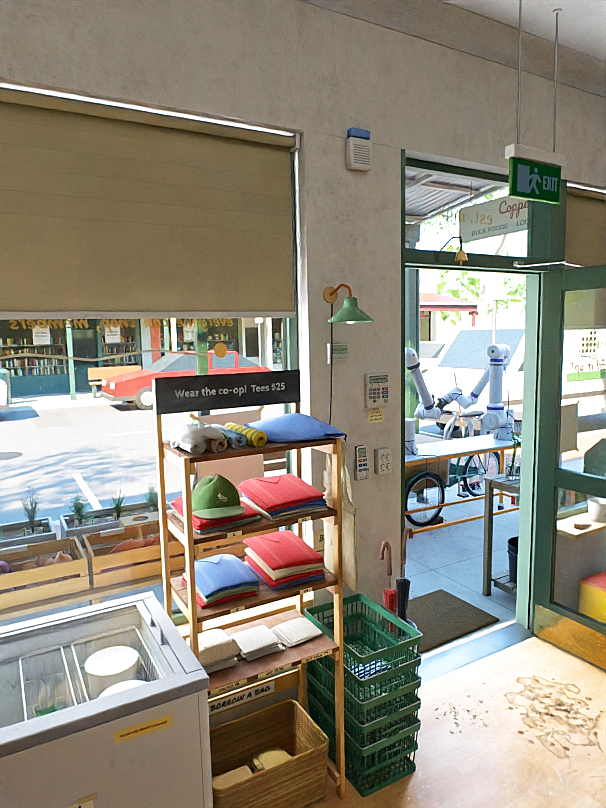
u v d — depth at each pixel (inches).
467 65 103.01
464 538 190.32
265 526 73.05
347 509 77.89
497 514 192.53
